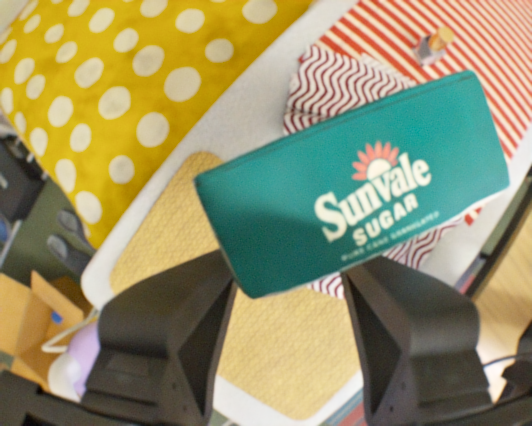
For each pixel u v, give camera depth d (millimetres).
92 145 720
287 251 90
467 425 50
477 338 65
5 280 975
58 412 56
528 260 388
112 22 724
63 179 737
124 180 730
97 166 721
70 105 719
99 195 732
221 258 117
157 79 723
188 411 81
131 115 720
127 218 398
